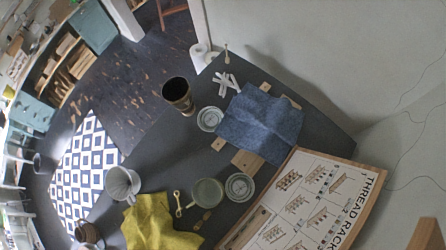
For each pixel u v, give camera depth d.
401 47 0.230
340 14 0.319
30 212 1.359
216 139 0.588
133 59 1.839
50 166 1.484
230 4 0.570
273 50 0.656
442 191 0.095
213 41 0.898
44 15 0.969
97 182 1.447
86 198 1.404
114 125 1.608
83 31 1.436
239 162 0.560
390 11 0.187
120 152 1.516
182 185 0.564
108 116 1.646
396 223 0.184
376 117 0.485
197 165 0.579
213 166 0.574
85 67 1.869
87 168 1.496
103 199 0.563
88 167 1.499
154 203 0.540
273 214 0.444
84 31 1.449
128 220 0.493
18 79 0.951
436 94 0.177
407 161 0.245
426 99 0.224
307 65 0.589
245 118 0.586
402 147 0.287
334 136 0.569
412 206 0.164
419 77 0.227
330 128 0.578
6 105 0.825
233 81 0.635
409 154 0.246
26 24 0.749
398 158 0.287
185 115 0.624
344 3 0.281
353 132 0.662
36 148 1.665
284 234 0.373
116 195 0.477
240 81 0.654
